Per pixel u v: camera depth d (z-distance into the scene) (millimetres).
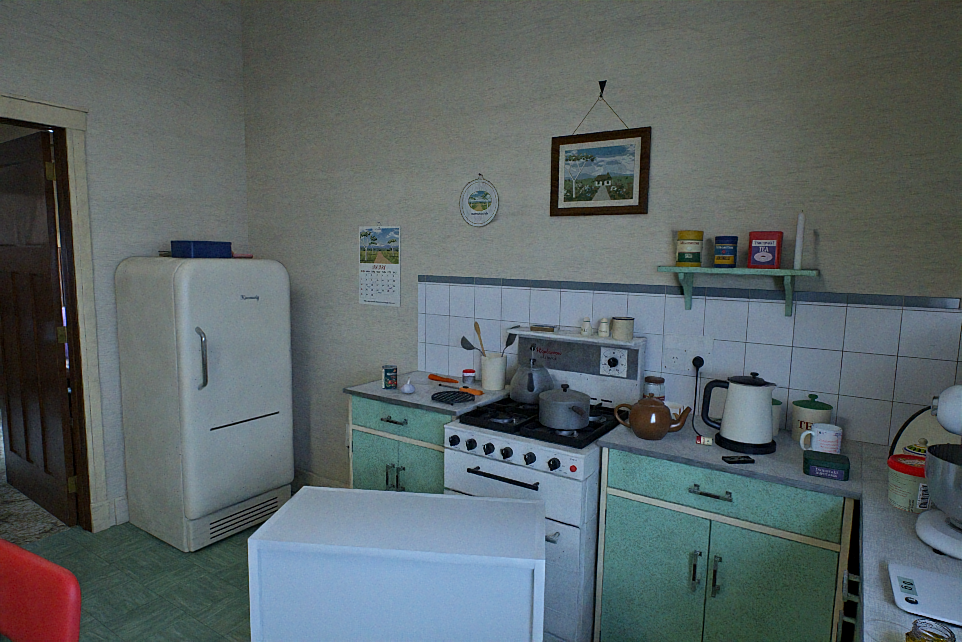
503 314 2642
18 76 2615
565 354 2402
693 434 1959
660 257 2231
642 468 1818
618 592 1905
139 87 3048
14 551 1223
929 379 1797
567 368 2403
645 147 2200
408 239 2925
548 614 1941
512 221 2580
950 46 1704
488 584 1430
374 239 3045
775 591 1635
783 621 1630
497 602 1433
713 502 1706
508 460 1979
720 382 1851
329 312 3300
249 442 2984
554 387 2447
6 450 3580
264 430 3055
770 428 1787
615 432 1965
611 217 2325
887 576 1092
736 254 1993
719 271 1957
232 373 2870
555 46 2392
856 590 1696
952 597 995
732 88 2038
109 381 3041
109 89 2929
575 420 1941
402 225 2939
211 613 2370
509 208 2583
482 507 1674
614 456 1867
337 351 3293
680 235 2063
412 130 2847
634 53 2215
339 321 3261
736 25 2013
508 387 2613
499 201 2608
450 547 1441
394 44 2861
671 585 1802
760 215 2025
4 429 3567
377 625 1475
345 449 3330
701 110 2101
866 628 935
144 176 3105
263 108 3459
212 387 2786
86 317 2910
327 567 1470
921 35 1739
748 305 2066
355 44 3004
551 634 1954
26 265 3094
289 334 3150
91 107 2869
